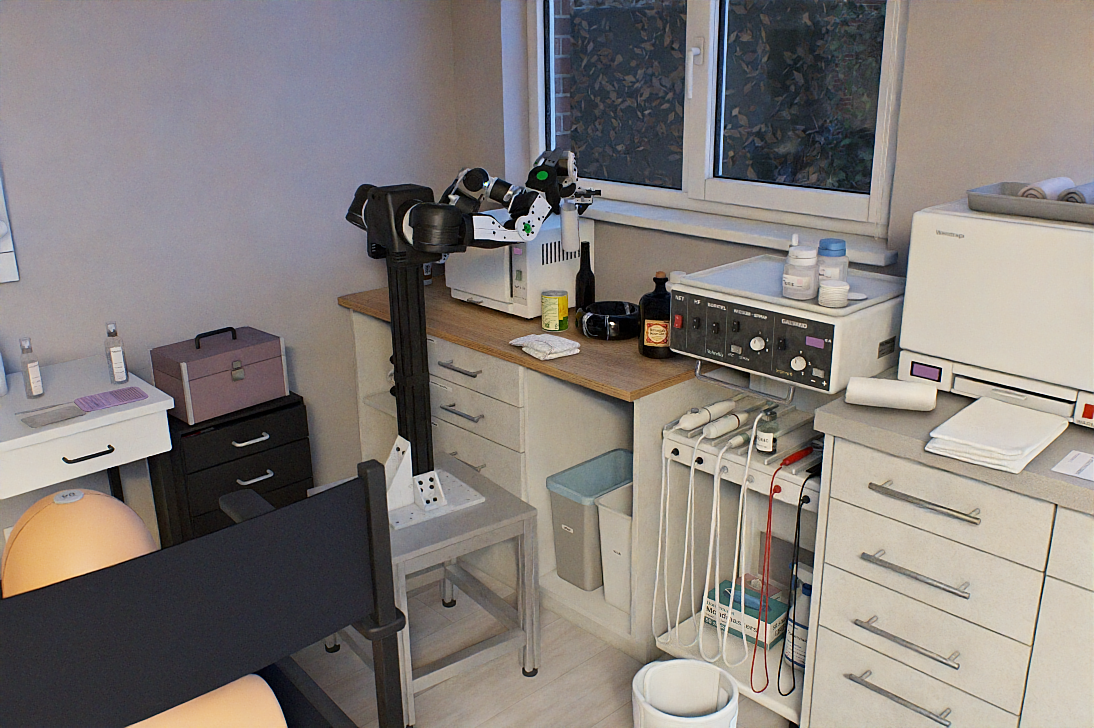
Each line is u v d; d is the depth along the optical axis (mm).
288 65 2846
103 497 968
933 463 1640
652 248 2788
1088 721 1583
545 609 2794
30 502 2613
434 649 2617
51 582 895
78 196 2526
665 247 2751
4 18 2320
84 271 2578
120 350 2374
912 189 2182
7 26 2328
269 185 2889
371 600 1042
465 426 2771
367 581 1032
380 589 1036
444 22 3185
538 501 2687
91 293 2603
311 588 978
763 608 2448
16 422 2166
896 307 2033
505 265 2763
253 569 925
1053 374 1672
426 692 2444
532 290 2756
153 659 876
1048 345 1667
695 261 2684
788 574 2693
